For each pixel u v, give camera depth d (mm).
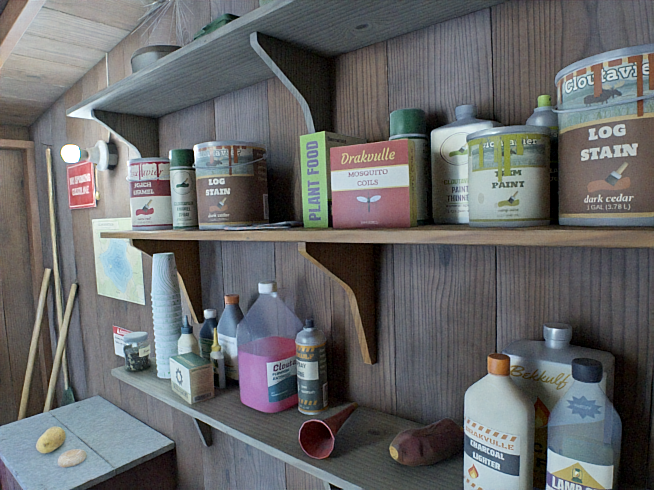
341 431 827
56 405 2330
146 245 1162
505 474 542
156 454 1436
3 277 2203
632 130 435
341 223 683
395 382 879
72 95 1841
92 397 1883
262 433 829
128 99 1153
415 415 854
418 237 553
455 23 737
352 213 672
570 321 659
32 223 2231
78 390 2087
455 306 782
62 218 2026
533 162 520
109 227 1684
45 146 2113
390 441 782
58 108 1961
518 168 520
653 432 595
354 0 663
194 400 972
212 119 1201
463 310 772
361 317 859
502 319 728
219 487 1336
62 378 2232
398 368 871
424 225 695
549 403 584
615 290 616
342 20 733
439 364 811
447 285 788
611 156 451
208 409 942
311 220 783
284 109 1018
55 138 2012
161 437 1519
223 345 1092
